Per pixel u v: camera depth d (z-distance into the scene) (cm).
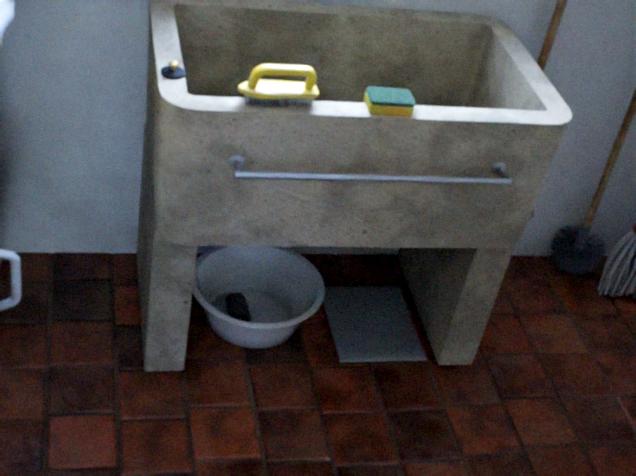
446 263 261.1
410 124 205.9
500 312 289.3
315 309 257.4
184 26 234.9
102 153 261.3
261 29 239.1
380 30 245.2
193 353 256.1
